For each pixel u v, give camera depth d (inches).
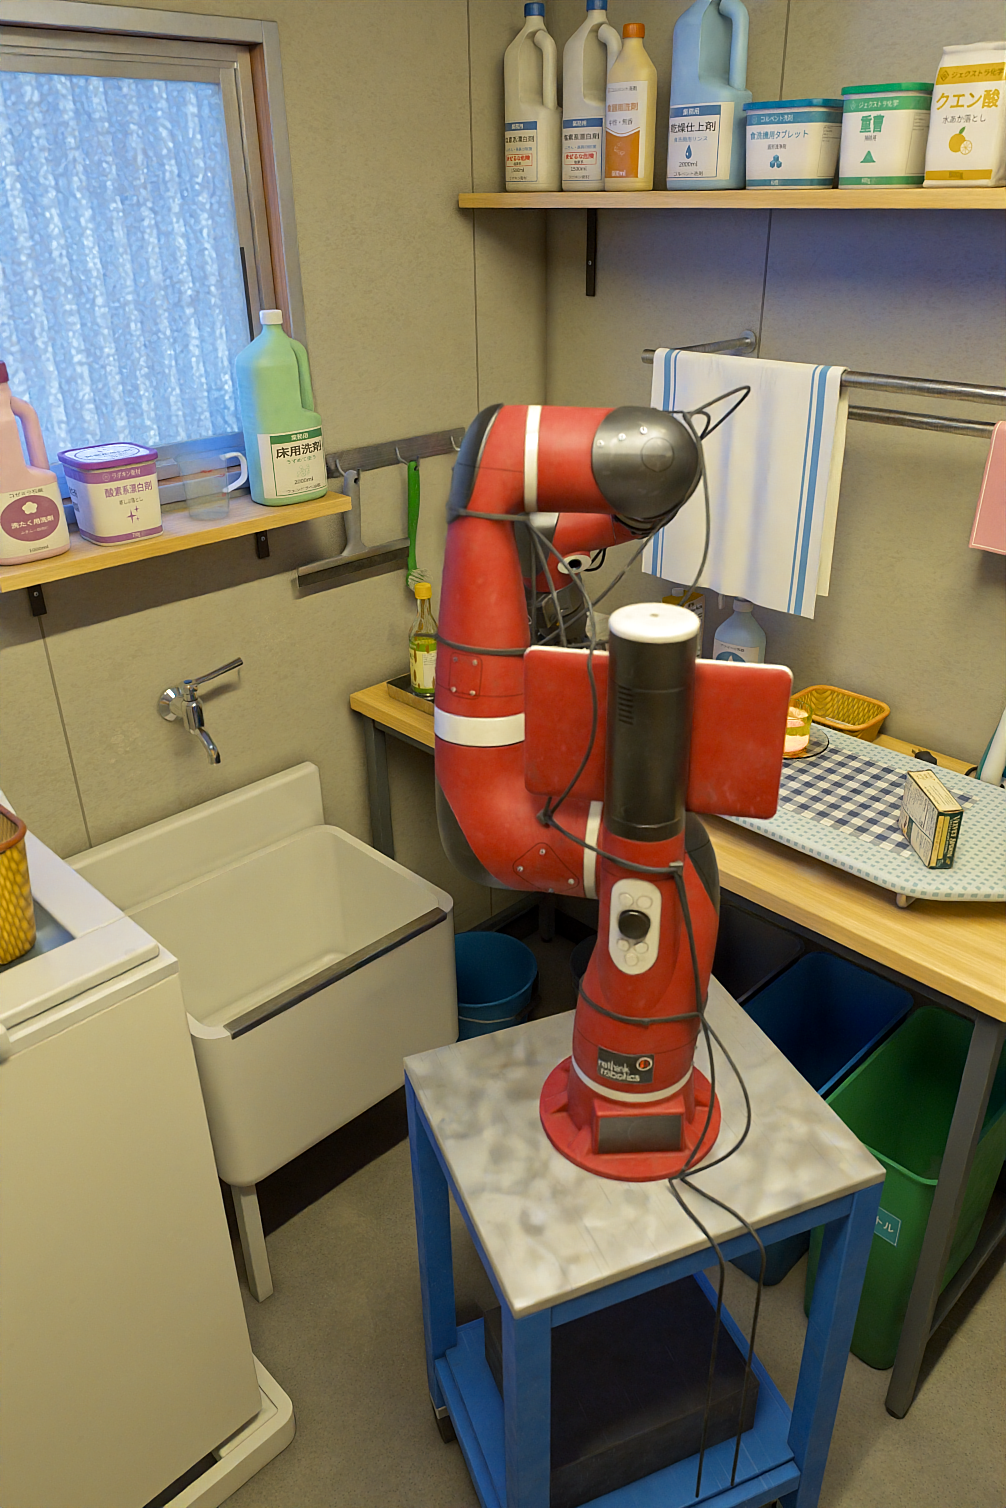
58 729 67.73
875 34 61.35
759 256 70.78
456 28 71.49
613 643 38.83
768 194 59.00
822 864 61.07
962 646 69.80
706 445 66.10
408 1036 74.20
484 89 74.52
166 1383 57.67
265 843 80.29
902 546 70.43
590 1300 42.94
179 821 74.61
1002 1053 70.65
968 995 51.97
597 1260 43.11
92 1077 47.85
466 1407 59.15
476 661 44.14
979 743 71.19
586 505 42.55
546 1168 47.18
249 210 67.45
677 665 38.33
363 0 66.38
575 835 45.09
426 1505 62.89
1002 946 54.33
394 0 67.80
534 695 42.30
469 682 44.48
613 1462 54.02
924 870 55.76
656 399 67.66
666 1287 60.99
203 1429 61.07
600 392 83.83
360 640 82.57
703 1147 47.60
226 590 72.96
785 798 62.41
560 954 107.92
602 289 80.48
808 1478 56.72
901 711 74.49
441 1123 49.53
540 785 44.09
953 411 65.25
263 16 62.48
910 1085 75.76
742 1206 45.30
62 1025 45.89
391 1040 73.04
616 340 81.12
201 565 71.04
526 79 72.55
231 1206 81.59
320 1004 67.04
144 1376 56.31
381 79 68.90
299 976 85.54
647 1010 44.53
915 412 66.91
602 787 43.38
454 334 79.48
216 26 60.71
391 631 84.47
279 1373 70.02
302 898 83.62
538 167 73.42
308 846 82.32
